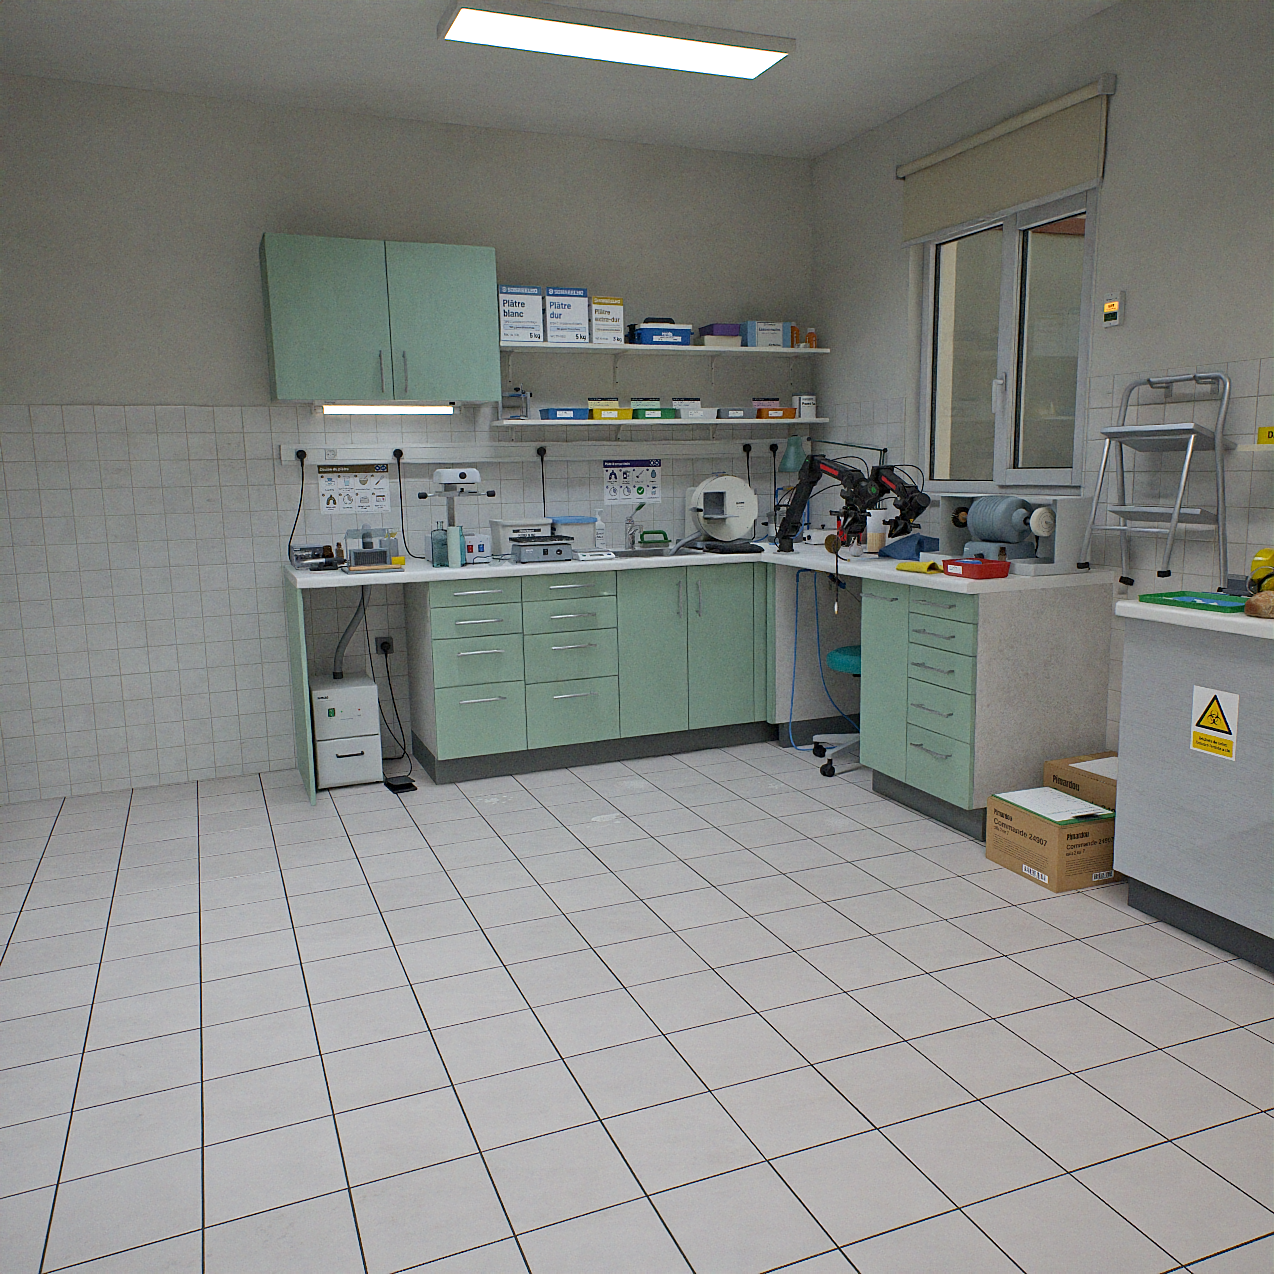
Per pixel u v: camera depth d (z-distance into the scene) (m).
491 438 4.920
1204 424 3.402
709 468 5.352
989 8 3.621
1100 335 3.763
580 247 4.963
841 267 5.177
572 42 3.701
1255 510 3.264
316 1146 2.139
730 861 3.578
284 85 4.201
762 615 4.905
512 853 3.696
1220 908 2.824
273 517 4.613
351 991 2.754
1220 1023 2.536
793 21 3.675
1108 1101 2.238
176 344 4.394
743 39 3.753
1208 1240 1.854
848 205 5.088
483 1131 2.170
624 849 3.707
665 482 5.273
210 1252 1.867
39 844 3.903
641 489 5.228
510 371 4.915
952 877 3.416
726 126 4.791
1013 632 3.643
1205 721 2.816
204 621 4.568
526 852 3.699
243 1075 2.392
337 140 4.518
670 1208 1.940
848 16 3.647
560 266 4.940
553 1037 2.512
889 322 4.860
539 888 3.384
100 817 4.185
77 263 4.230
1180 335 3.469
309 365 4.273
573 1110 2.232
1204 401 3.397
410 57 3.928
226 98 4.343
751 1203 1.949
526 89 4.273
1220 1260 1.810
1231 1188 1.981
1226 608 2.755
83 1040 2.561
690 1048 2.454
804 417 5.330
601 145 4.937
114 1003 2.731
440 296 4.426
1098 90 3.629
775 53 3.839
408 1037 2.528
